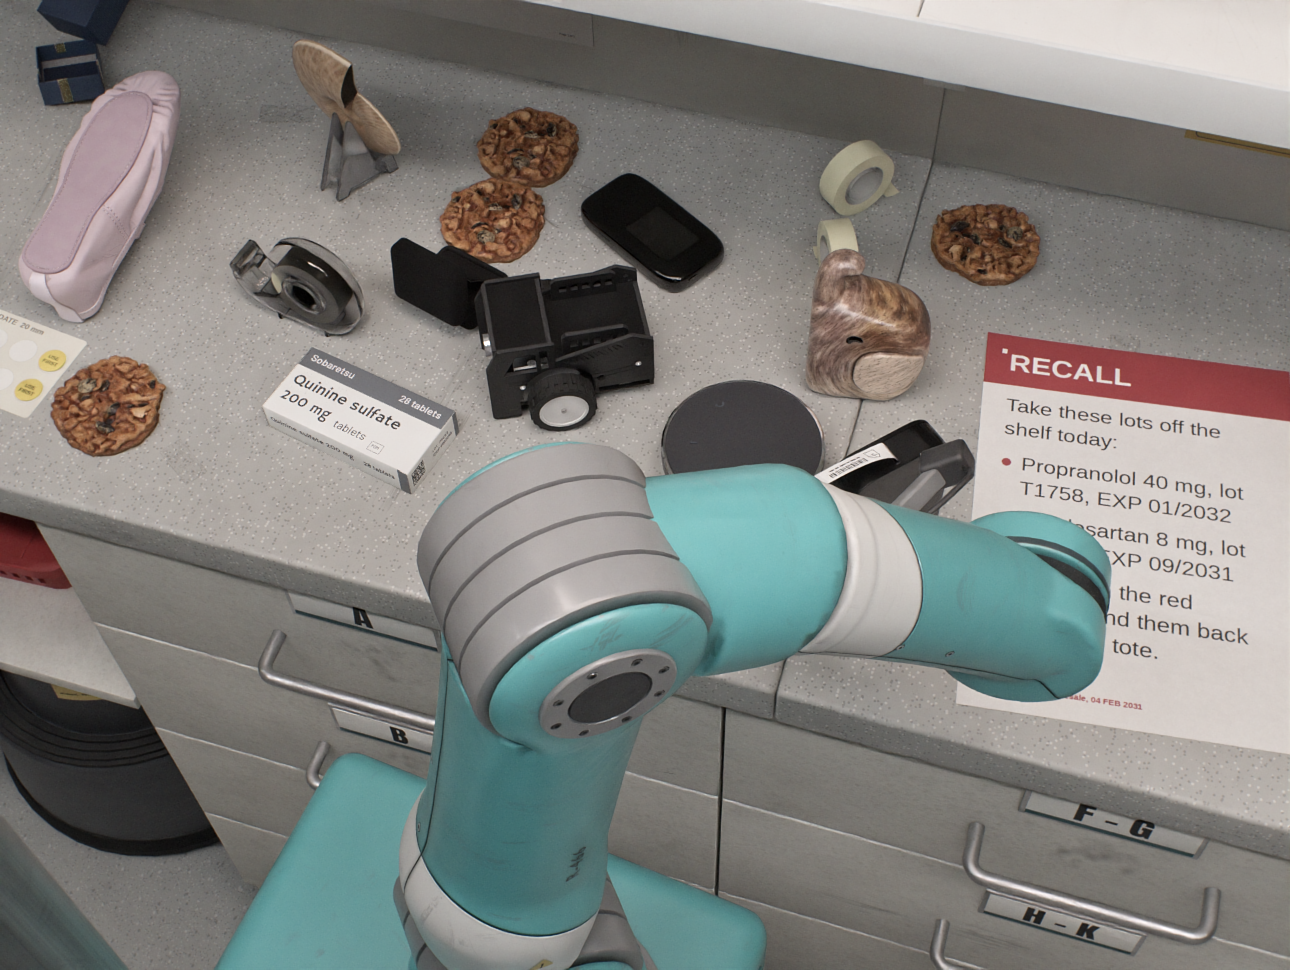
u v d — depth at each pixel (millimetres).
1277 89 863
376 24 1374
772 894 1384
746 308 1225
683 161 1309
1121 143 1239
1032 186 1286
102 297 1226
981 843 1156
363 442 1135
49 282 1183
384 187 1301
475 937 719
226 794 1605
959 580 675
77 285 1189
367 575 1105
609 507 571
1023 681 761
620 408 1177
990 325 1210
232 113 1352
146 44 1400
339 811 1040
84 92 1351
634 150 1317
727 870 1372
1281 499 1120
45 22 1419
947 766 1058
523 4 1305
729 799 1257
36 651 1517
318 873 1017
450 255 1233
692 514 591
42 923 675
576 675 554
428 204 1290
